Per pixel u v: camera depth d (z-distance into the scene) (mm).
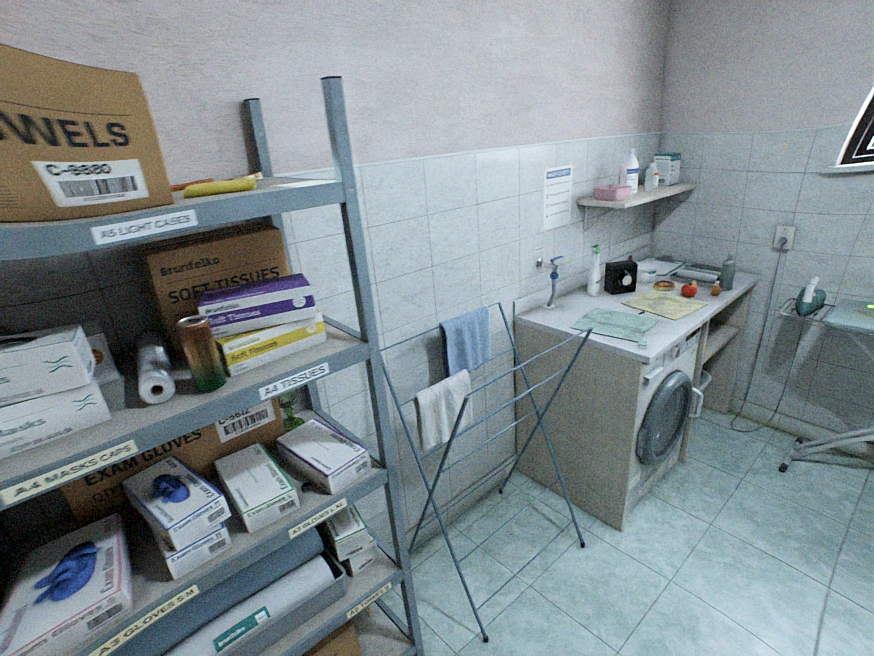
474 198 1799
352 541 1319
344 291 1519
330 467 1152
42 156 691
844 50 2029
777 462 2402
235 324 976
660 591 1795
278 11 1167
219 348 957
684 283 2397
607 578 1872
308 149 1322
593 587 1840
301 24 1213
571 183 2188
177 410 858
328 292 1482
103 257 1057
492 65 1689
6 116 670
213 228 1207
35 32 933
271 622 1153
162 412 854
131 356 1096
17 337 791
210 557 986
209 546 979
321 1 1230
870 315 1997
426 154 1598
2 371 732
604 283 2343
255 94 1187
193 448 1175
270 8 1153
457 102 1628
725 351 2710
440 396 1679
